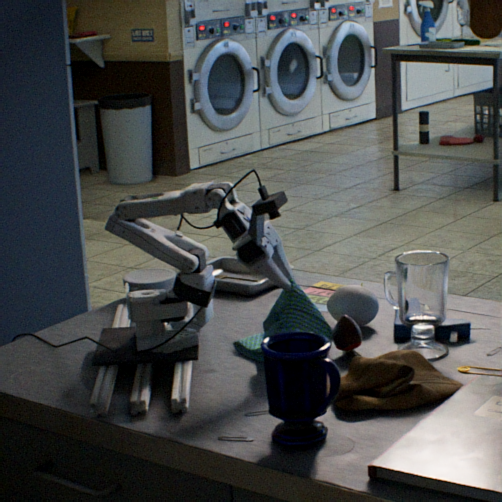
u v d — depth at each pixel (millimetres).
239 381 1558
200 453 1357
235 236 1548
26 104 2779
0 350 1708
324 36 8784
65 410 1480
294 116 8621
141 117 7309
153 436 1397
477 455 1271
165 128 7537
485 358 1608
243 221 1540
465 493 1214
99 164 7964
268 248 1557
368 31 9298
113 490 1486
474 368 1574
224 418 1440
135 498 1489
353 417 1430
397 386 1469
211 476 1358
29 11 2732
